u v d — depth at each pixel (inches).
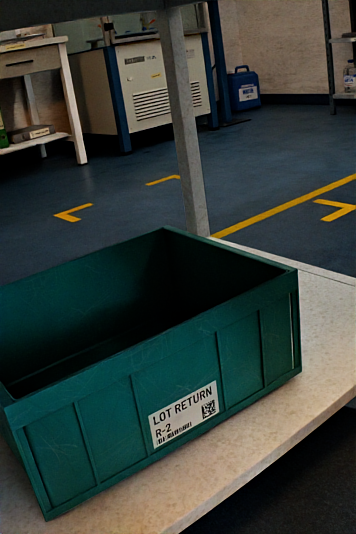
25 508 22.98
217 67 161.51
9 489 24.23
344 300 36.18
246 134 145.26
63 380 20.53
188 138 48.06
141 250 35.17
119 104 137.12
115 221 88.97
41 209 103.90
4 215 104.32
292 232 72.21
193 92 150.68
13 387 31.70
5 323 31.00
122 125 139.12
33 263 76.46
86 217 93.81
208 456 24.57
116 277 34.59
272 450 24.27
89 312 34.08
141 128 143.23
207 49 150.04
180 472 23.88
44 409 20.31
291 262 43.54
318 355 30.71
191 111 47.57
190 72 148.70
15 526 22.01
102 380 21.53
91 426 21.93
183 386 24.32
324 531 28.38
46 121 159.87
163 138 158.80
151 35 136.95
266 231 74.05
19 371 32.26
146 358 22.54
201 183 50.17
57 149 164.06
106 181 117.34
